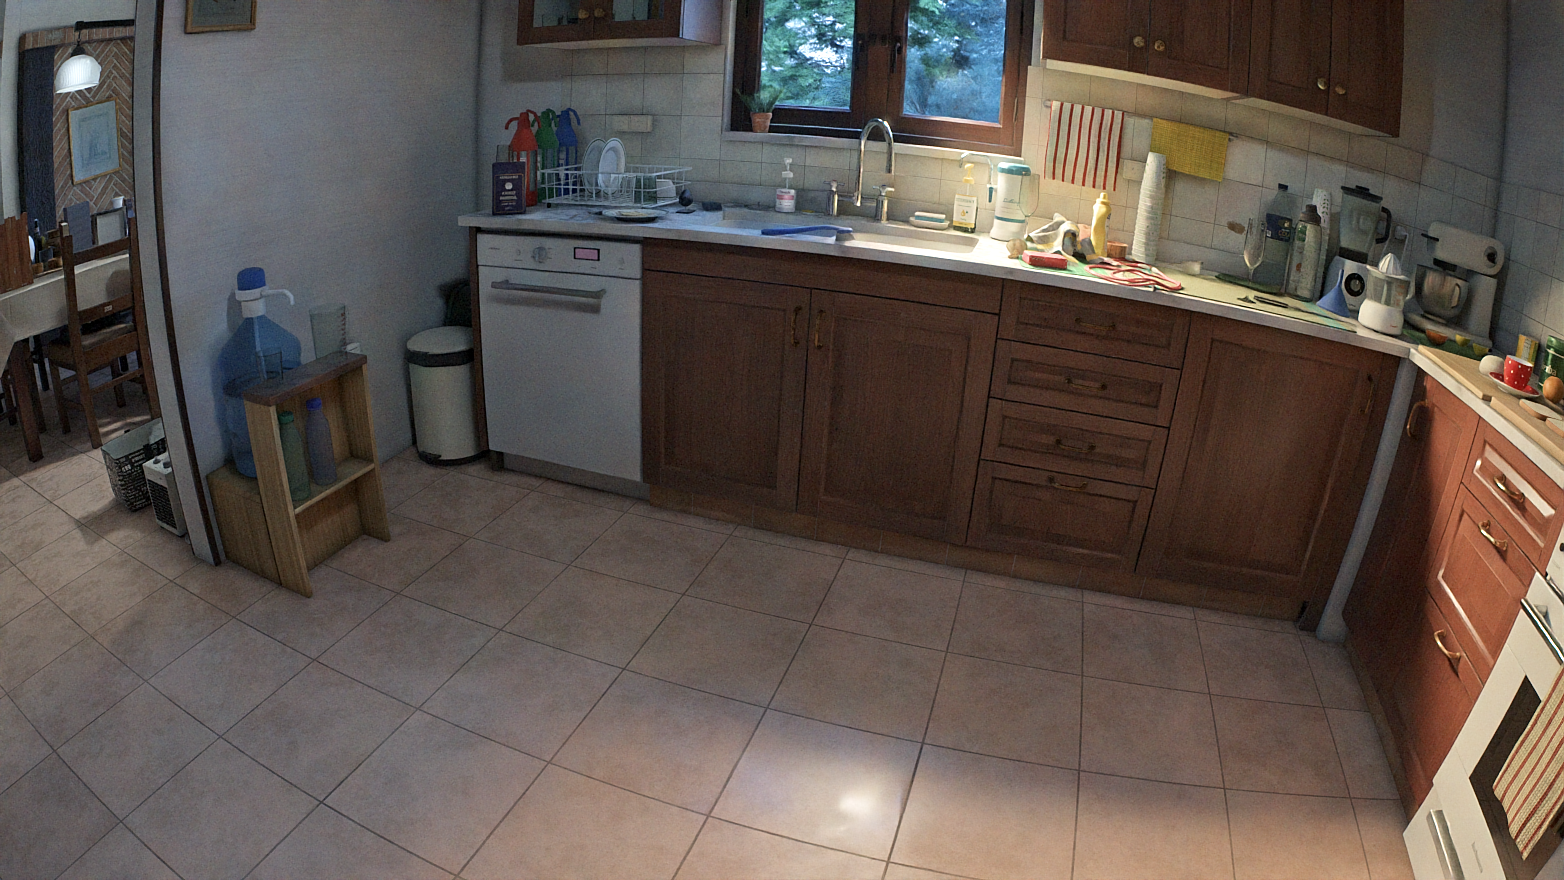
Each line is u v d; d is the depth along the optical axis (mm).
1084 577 2284
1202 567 2105
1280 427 1908
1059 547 2228
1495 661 1090
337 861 1232
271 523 1950
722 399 2398
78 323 2537
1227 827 1401
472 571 2227
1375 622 1715
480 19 2818
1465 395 1349
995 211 2394
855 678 1910
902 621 2138
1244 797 1476
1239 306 1833
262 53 1888
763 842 1426
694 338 2359
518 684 1801
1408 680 1452
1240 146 2177
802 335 2254
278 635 1832
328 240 2368
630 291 2369
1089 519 2172
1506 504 1165
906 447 2272
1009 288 2034
